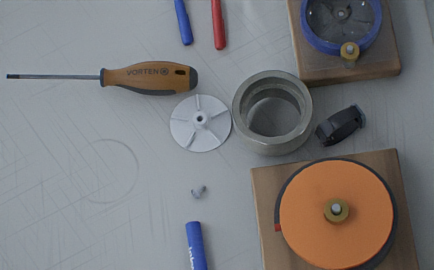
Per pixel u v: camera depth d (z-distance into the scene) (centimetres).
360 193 108.3
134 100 120.3
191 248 113.1
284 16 122.6
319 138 114.9
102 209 116.4
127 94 120.6
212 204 115.8
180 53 121.9
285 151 115.4
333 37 118.9
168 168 117.5
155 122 119.3
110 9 124.3
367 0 120.4
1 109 121.0
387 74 118.6
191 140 118.1
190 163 117.5
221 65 121.1
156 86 117.8
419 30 121.1
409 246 110.7
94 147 118.8
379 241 106.5
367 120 117.9
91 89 121.1
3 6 125.3
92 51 122.6
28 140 119.5
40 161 118.6
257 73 116.1
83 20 124.0
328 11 120.0
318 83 118.6
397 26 121.4
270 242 111.7
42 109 120.7
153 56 122.0
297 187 108.9
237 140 118.0
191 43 122.2
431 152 116.2
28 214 116.7
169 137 118.6
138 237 115.1
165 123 119.2
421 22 121.4
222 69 120.9
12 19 124.6
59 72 122.0
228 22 122.8
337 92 119.2
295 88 116.1
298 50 118.9
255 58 121.1
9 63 122.8
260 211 112.9
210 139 118.0
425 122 117.4
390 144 116.8
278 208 108.9
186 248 114.4
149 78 117.6
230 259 113.7
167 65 118.1
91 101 120.6
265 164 116.9
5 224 116.5
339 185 108.7
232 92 119.9
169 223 115.4
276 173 114.2
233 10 123.3
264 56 121.1
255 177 114.2
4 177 118.3
